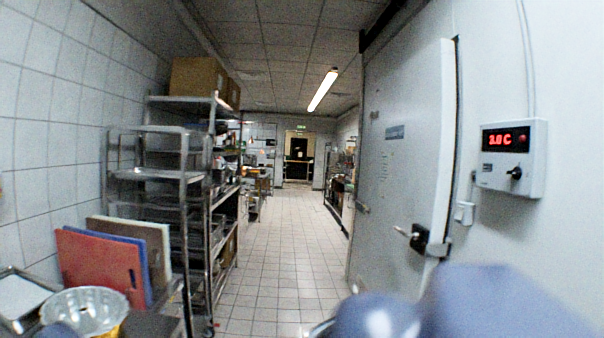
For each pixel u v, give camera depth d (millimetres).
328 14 2239
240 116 2668
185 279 1267
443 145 1065
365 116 2542
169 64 1984
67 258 815
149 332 576
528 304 136
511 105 732
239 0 2036
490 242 801
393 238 1491
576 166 466
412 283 1187
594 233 381
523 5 601
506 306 141
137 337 542
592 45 365
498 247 755
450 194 1088
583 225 423
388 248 1547
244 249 3529
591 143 414
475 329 123
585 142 435
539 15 541
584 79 419
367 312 185
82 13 878
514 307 137
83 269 822
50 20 688
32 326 398
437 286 191
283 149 9340
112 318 569
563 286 447
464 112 1016
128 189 1544
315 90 5509
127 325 577
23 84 632
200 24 2496
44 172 808
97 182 1208
